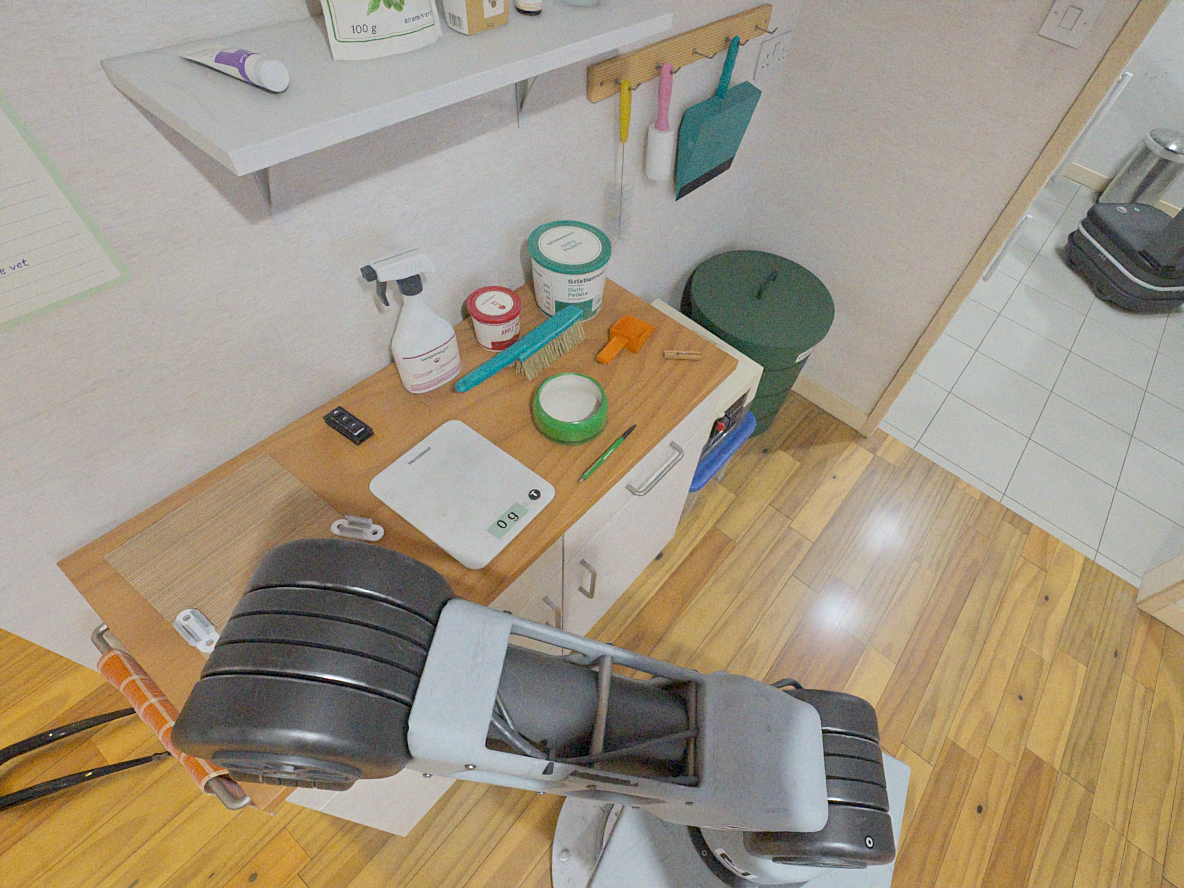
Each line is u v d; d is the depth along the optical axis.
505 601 0.906
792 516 1.921
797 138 1.687
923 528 1.964
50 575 0.781
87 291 0.636
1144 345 2.757
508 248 1.128
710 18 1.223
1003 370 2.507
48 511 0.733
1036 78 1.286
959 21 1.309
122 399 0.728
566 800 1.330
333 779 0.285
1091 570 1.956
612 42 0.758
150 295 0.687
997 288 2.869
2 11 0.484
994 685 1.675
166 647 0.717
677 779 0.359
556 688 0.343
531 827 1.330
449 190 0.941
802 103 1.621
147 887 1.185
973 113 1.394
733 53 1.278
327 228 0.814
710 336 1.597
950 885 1.373
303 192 0.760
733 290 1.742
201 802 1.276
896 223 1.658
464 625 0.315
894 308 1.815
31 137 0.538
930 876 1.378
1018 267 3.008
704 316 1.698
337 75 0.586
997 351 2.578
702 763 0.372
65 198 0.580
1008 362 2.544
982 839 1.439
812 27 1.495
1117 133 3.450
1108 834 1.484
